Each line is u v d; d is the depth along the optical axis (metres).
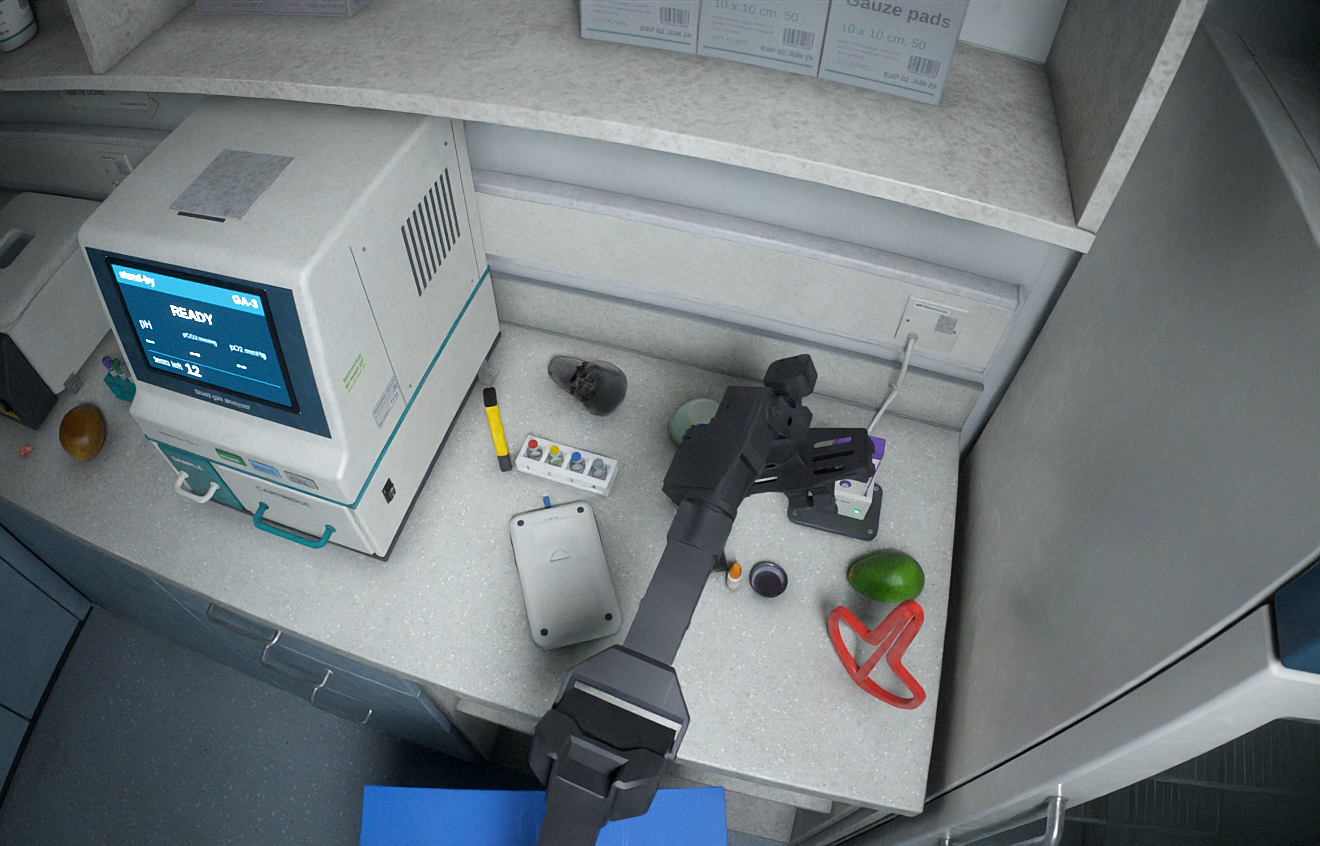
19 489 1.021
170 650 1.771
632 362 1.228
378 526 0.953
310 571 0.992
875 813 1.001
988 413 1.161
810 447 0.770
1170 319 0.589
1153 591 0.525
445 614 0.973
